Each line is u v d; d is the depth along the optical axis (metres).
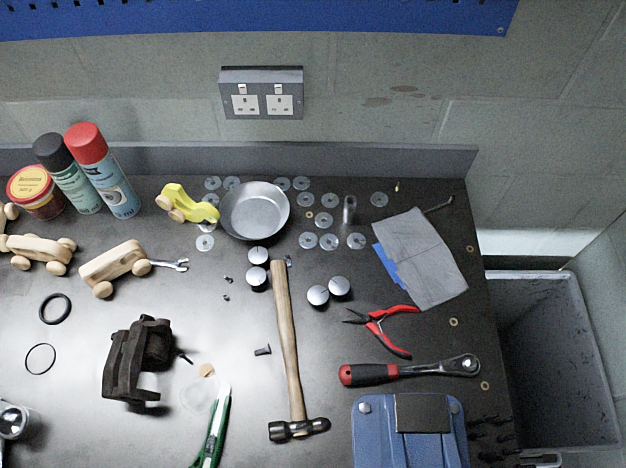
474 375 0.729
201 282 0.832
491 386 0.718
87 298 0.816
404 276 0.820
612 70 0.701
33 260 0.862
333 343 0.765
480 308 0.795
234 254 0.864
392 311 0.778
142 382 0.730
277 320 0.773
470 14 0.600
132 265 0.829
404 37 0.673
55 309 0.804
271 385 0.727
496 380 0.723
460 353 0.750
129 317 0.795
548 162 0.923
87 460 0.662
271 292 0.819
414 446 0.583
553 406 1.310
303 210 0.919
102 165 0.771
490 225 1.163
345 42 0.685
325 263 0.851
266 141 0.893
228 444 0.677
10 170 0.969
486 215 1.120
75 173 0.822
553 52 0.680
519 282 1.315
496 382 0.721
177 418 0.699
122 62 0.725
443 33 0.630
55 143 0.766
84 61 0.724
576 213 1.095
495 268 1.390
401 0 0.618
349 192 0.943
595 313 1.193
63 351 0.760
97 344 0.767
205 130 0.871
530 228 1.168
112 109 0.823
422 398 0.612
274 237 0.884
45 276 0.842
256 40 0.686
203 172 0.965
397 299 0.808
